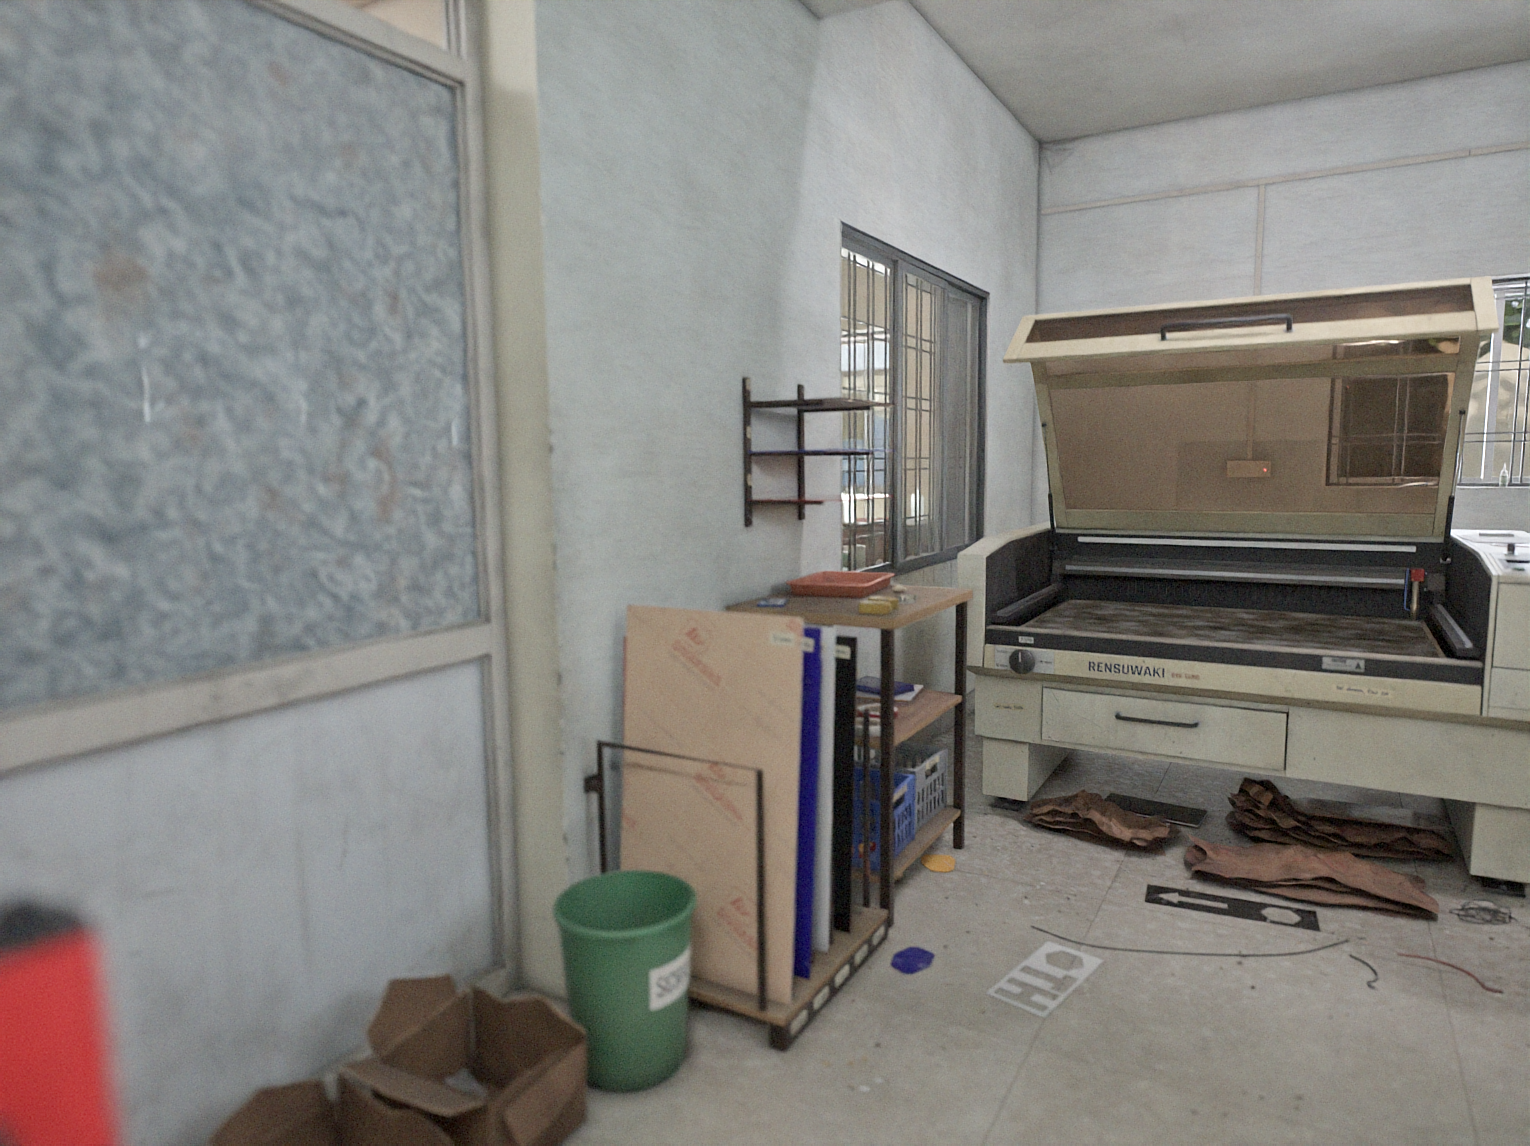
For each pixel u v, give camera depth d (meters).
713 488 2.727
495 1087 1.980
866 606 2.605
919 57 3.892
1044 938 2.573
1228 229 5.078
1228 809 3.493
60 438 1.481
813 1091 1.962
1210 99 4.843
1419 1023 2.169
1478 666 2.673
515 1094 1.690
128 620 1.579
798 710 2.107
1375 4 3.840
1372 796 3.607
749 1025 2.194
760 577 2.982
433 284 2.081
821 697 2.334
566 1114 1.821
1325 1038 2.118
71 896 1.523
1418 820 3.104
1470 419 8.859
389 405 1.998
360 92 1.904
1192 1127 1.843
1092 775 3.884
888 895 2.626
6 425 1.419
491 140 2.134
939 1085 1.975
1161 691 3.136
